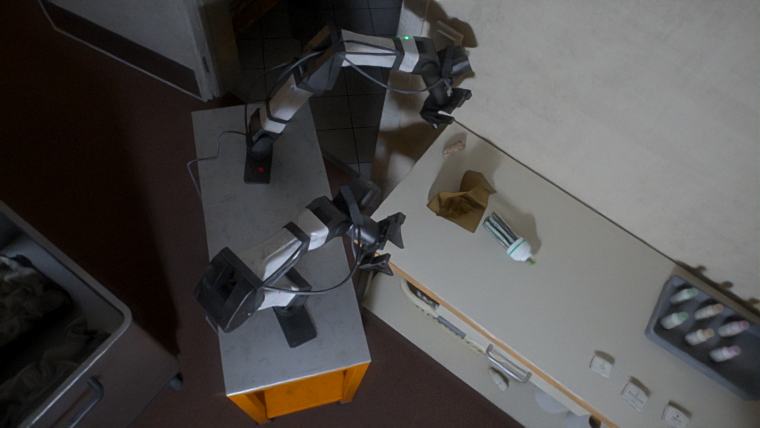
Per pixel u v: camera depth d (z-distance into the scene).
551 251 1.440
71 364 1.622
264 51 2.739
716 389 1.317
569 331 1.342
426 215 1.447
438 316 1.716
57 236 2.172
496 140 1.567
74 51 2.603
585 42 1.154
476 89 1.464
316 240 0.981
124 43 2.434
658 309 1.354
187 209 2.291
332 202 1.028
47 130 2.388
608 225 1.498
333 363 1.223
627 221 1.478
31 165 2.302
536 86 1.327
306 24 2.681
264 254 0.907
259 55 2.723
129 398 1.523
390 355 2.105
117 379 1.372
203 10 2.114
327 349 1.236
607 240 1.476
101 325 1.779
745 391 1.281
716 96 1.063
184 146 2.431
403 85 1.624
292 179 1.430
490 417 2.041
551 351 1.313
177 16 2.073
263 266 0.894
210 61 2.355
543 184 1.537
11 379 1.567
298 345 1.225
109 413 1.464
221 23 2.254
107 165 2.343
